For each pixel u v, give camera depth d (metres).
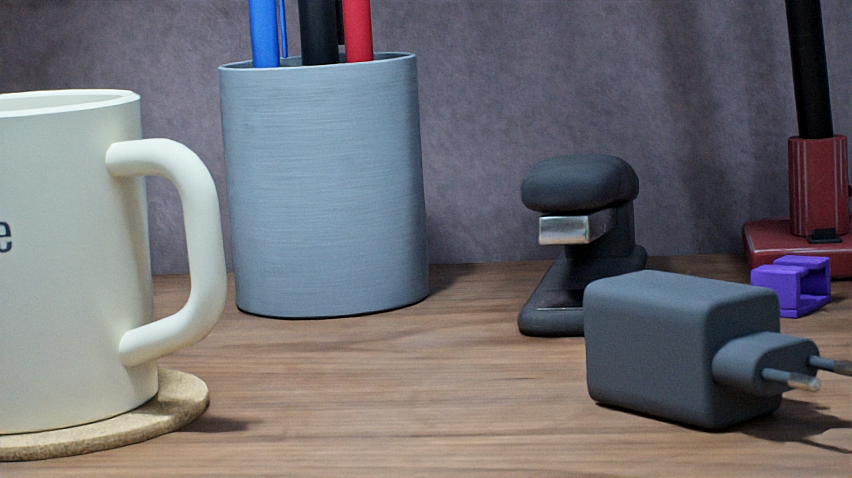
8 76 0.822
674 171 0.790
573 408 0.535
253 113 0.683
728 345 0.495
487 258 0.807
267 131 0.680
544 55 0.789
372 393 0.568
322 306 0.687
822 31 0.713
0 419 0.524
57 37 0.816
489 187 0.802
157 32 0.810
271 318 0.696
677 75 0.783
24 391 0.523
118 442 0.523
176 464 0.502
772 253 0.701
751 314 0.504
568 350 0.611
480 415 0.534
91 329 0.529
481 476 0.473
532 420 0.525
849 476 0.453
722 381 0.494
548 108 0.792
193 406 0.548
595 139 0.792
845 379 0.549
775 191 0.786
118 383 0.538
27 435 0.524
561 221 0.631
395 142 0.690
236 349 0.645
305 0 0.709
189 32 0.808
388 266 0.692
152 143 0.522
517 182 0.800
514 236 0.804
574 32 0.785
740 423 0.508
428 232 0.809
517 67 0.791
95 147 0.524
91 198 0.525
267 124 0.680
